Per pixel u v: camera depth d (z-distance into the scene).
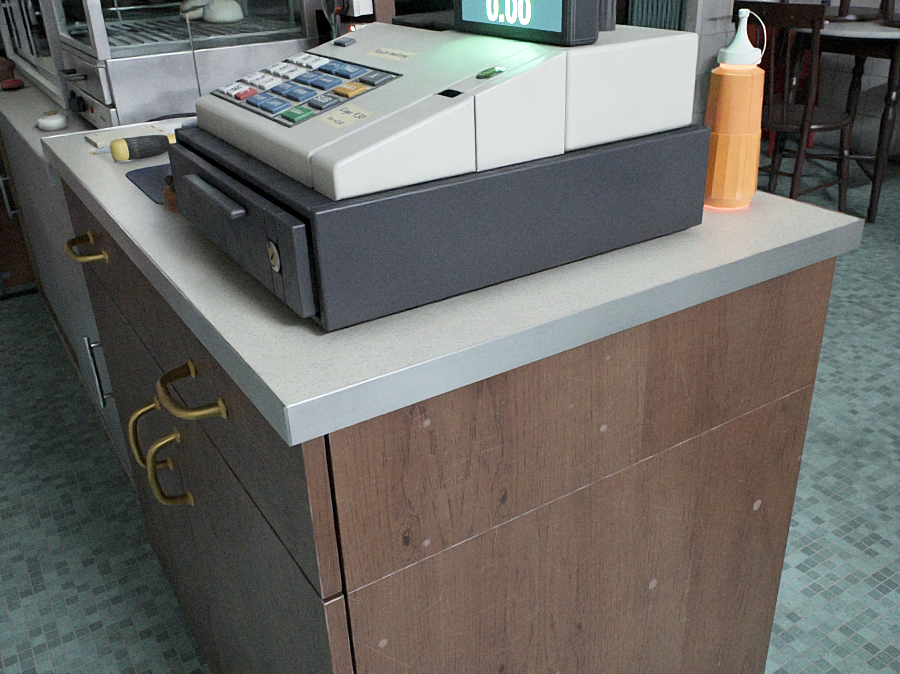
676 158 0.782
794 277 0.847
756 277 0.793
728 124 0.859
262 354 0.636
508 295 0.718
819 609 1.583
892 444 2.055
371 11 1.459
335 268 0.629
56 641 1.583
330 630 0.678
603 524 0.822
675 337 0.779
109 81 1.439
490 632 0.787
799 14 2.954
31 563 1.783
